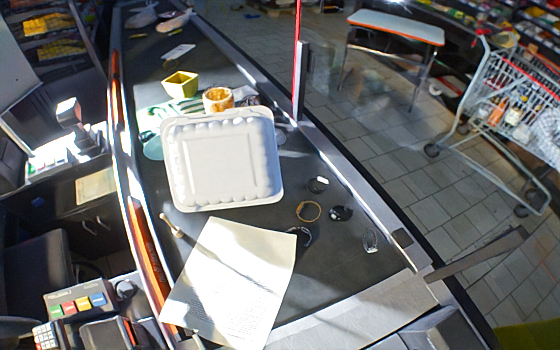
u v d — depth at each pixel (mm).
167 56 1115
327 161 717
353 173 689
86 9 1067
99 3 1743
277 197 614
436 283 529
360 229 616
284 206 653
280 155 748
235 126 534
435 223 1505
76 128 724
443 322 370
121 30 1464
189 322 455
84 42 927
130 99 924
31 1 662
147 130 792
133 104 903
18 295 658
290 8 3429
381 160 1794
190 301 504
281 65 2536
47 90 1023
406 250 562
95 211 981
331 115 2062
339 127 1980
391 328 474
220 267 560
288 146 768
